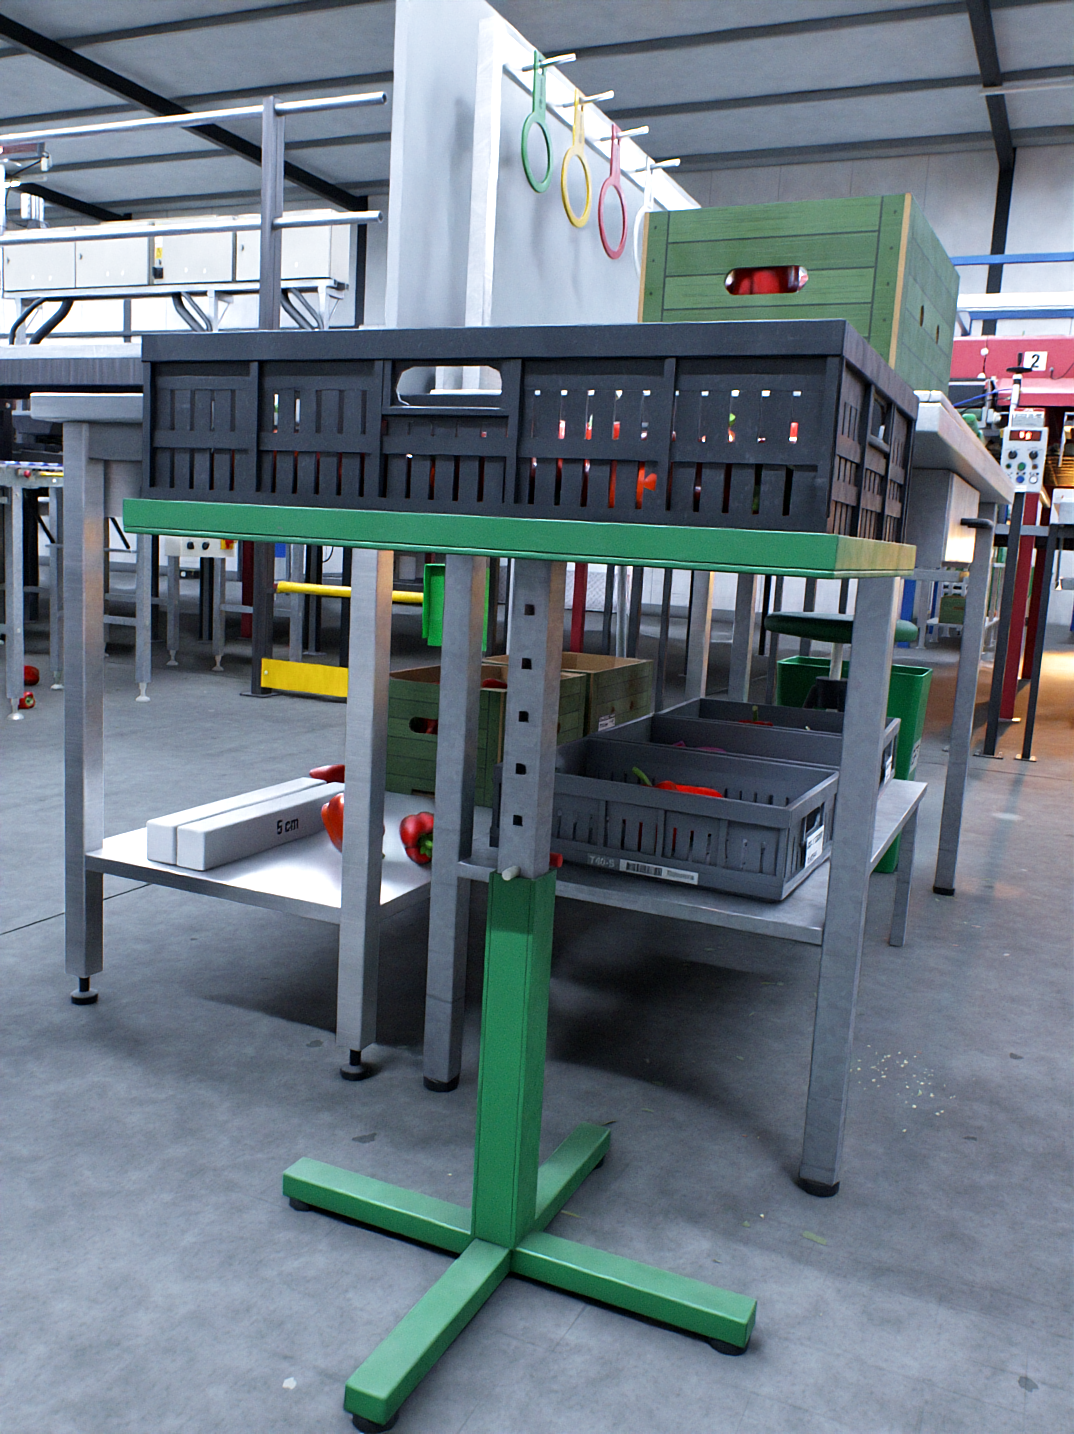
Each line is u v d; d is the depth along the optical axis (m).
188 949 2.066
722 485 0.837
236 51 13.511
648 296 1.386
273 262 4.861
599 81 13.778
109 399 1.606
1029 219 15.183
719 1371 1.084
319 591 4.947
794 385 0.808
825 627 2.370
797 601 11.794
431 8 1.420
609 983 2.020
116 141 17.030
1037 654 4.533
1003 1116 1.617
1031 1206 1.393
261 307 4.880
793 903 1.443
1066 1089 1.712
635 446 0.857
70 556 1.707
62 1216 1.263
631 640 5.183
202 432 1.014
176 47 13.495
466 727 1.517
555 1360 1.086
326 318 6.620
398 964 2.052
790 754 2.021
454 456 0.922
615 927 2.316
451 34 1.467
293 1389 1.030
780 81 13.472
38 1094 1.524
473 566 1.484
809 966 2.160
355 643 1.524
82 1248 1.211
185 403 1.021
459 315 1.565
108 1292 1.145
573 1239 1.275
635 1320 1.148
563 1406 1.029
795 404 1.184
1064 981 2.158
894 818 1.947
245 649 6.944
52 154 17.829
